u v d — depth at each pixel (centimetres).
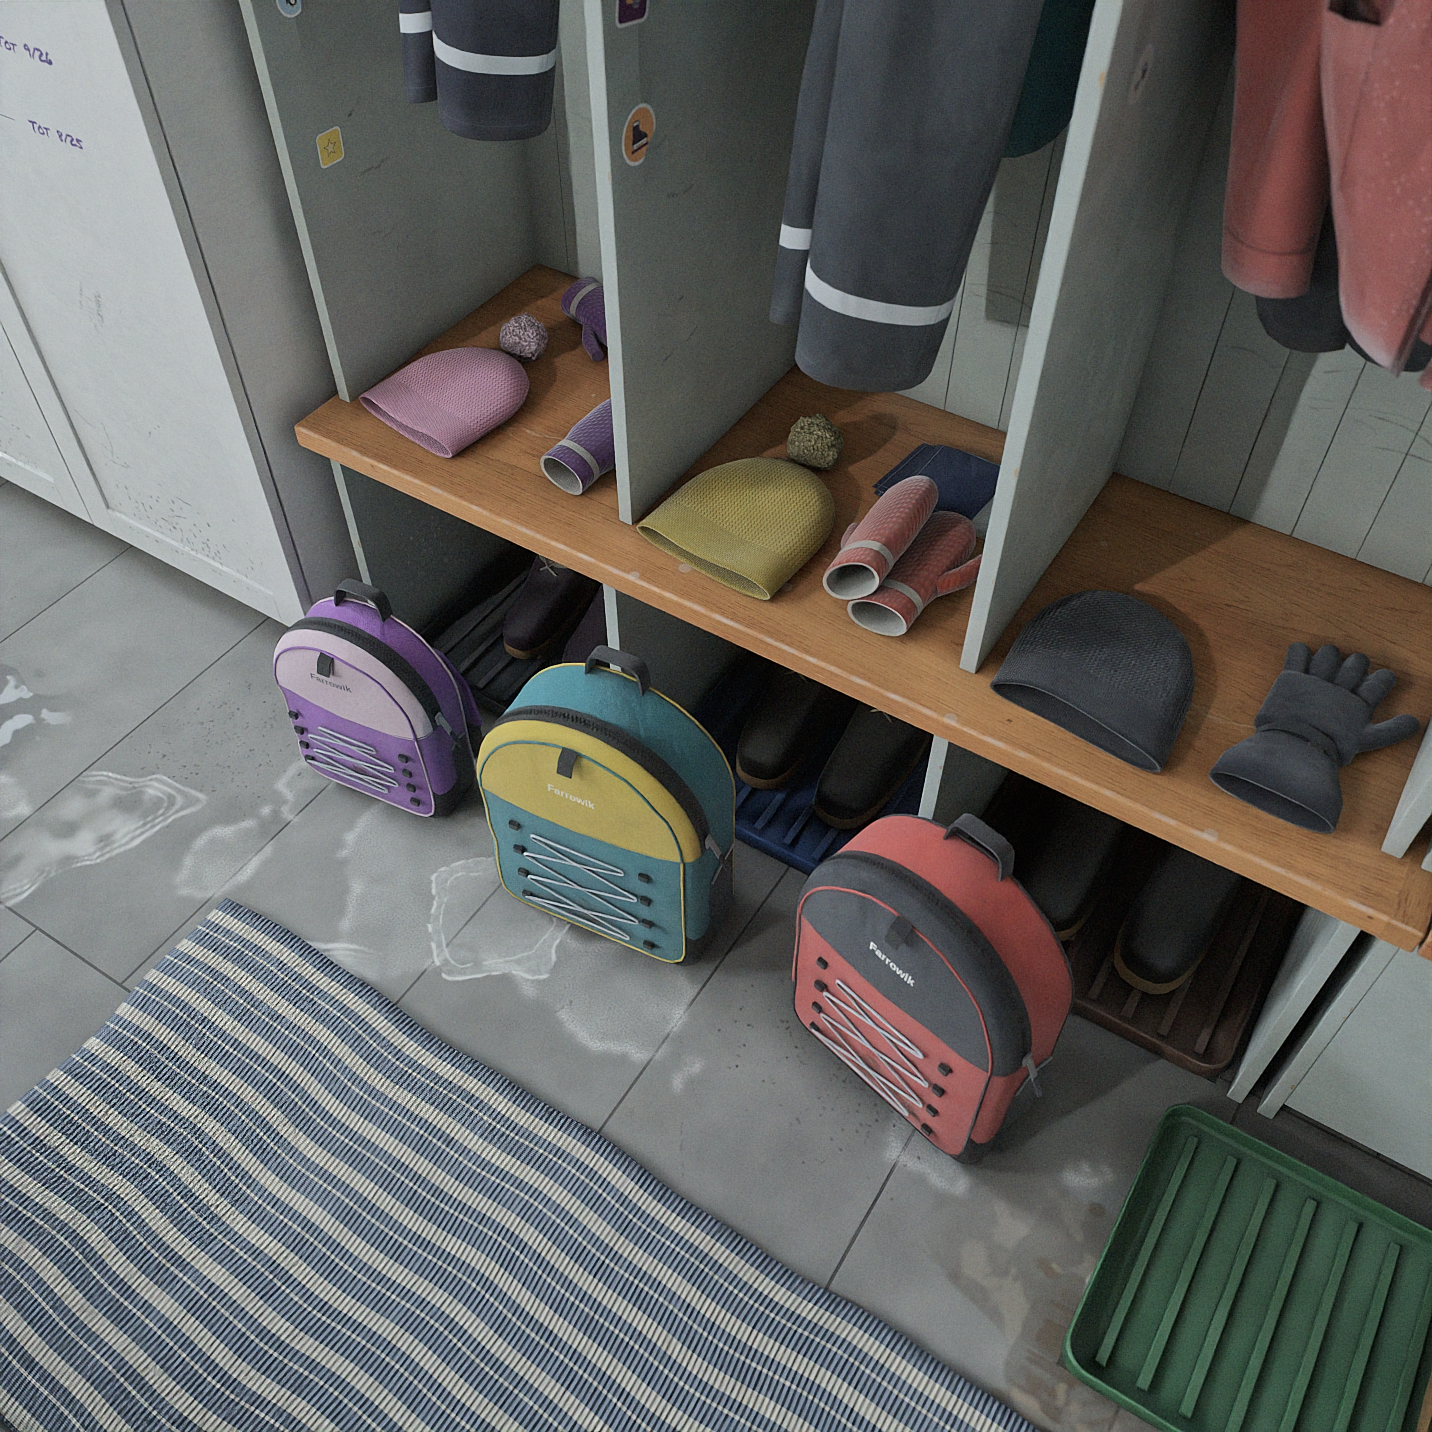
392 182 159.4
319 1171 149.7
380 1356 137.1
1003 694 136.5
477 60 126.7
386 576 190.3
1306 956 143.2
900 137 107.1
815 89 112.8
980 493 155.1
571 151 173.7
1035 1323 140.0
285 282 159.5
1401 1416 133.4
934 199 110.4
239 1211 146.7
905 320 119.7
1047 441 123.4
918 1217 147.2
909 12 101.1
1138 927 161.4
